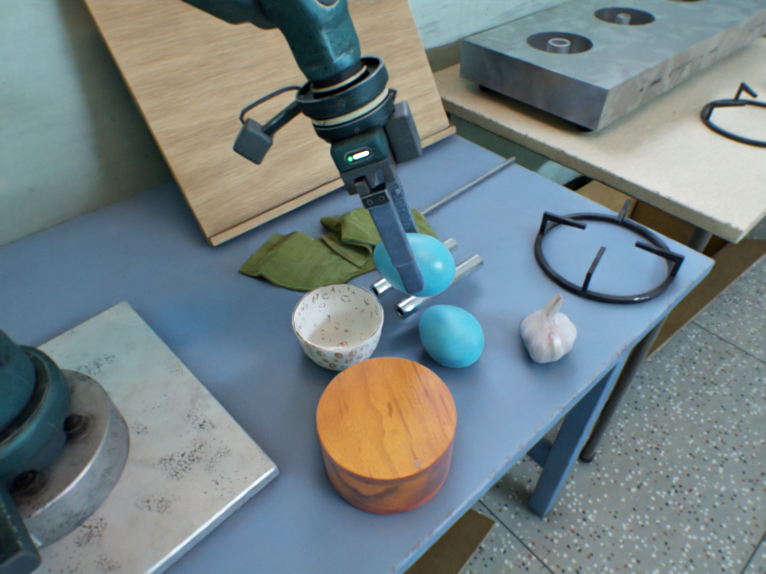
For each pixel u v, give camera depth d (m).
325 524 0.418
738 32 1.006
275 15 0.333
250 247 0.674
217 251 0.669
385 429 0.406
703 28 0.956
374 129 0.365
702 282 1.431
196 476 0.432
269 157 0.699
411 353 0.544
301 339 0.486
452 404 0.422
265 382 0.520
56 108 0.663
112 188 0.765
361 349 0.488
